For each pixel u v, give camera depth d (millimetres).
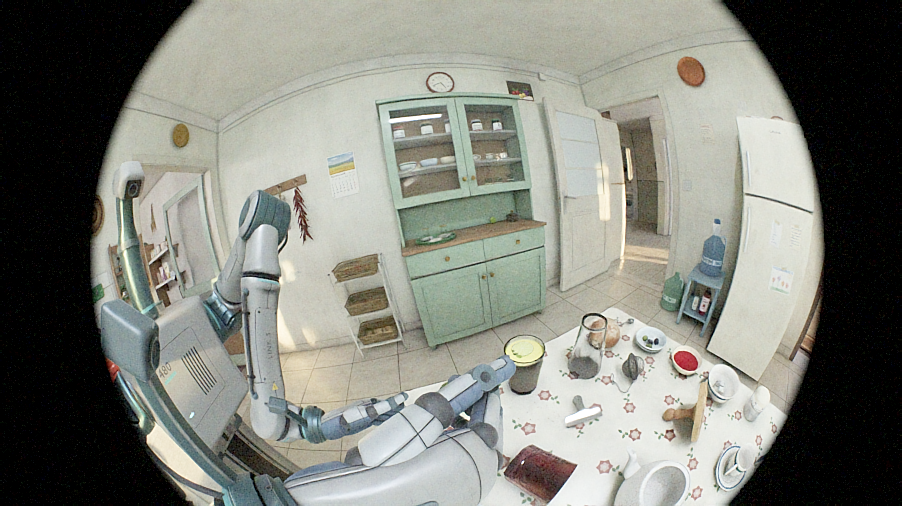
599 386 349
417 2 645
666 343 364
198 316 175
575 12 643
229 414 158
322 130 1314
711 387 149
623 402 283
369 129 1432
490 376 109
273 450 294
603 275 2262
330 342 1759
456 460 60
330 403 1100
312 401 1092
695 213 1045
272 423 151
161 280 737
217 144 929
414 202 1407
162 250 711
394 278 1801
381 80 1327
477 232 1579
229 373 210
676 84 707
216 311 244
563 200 1839
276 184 1301
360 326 1719
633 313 1460
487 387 103
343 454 726
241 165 1119
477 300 1601
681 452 101
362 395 1199
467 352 1559
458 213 1804
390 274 1783
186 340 128
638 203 4341
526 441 283
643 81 1022
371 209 1608
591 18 653
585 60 1303
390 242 1718
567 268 2064
